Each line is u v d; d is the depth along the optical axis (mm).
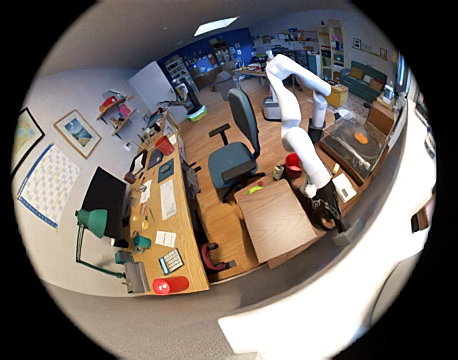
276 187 325
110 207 620
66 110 421
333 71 1941
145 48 1666
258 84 3307
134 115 1912
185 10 810
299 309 52
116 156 1142
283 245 235
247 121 687
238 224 1225
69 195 415
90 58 499
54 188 283
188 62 4161
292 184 555
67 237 271
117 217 635
